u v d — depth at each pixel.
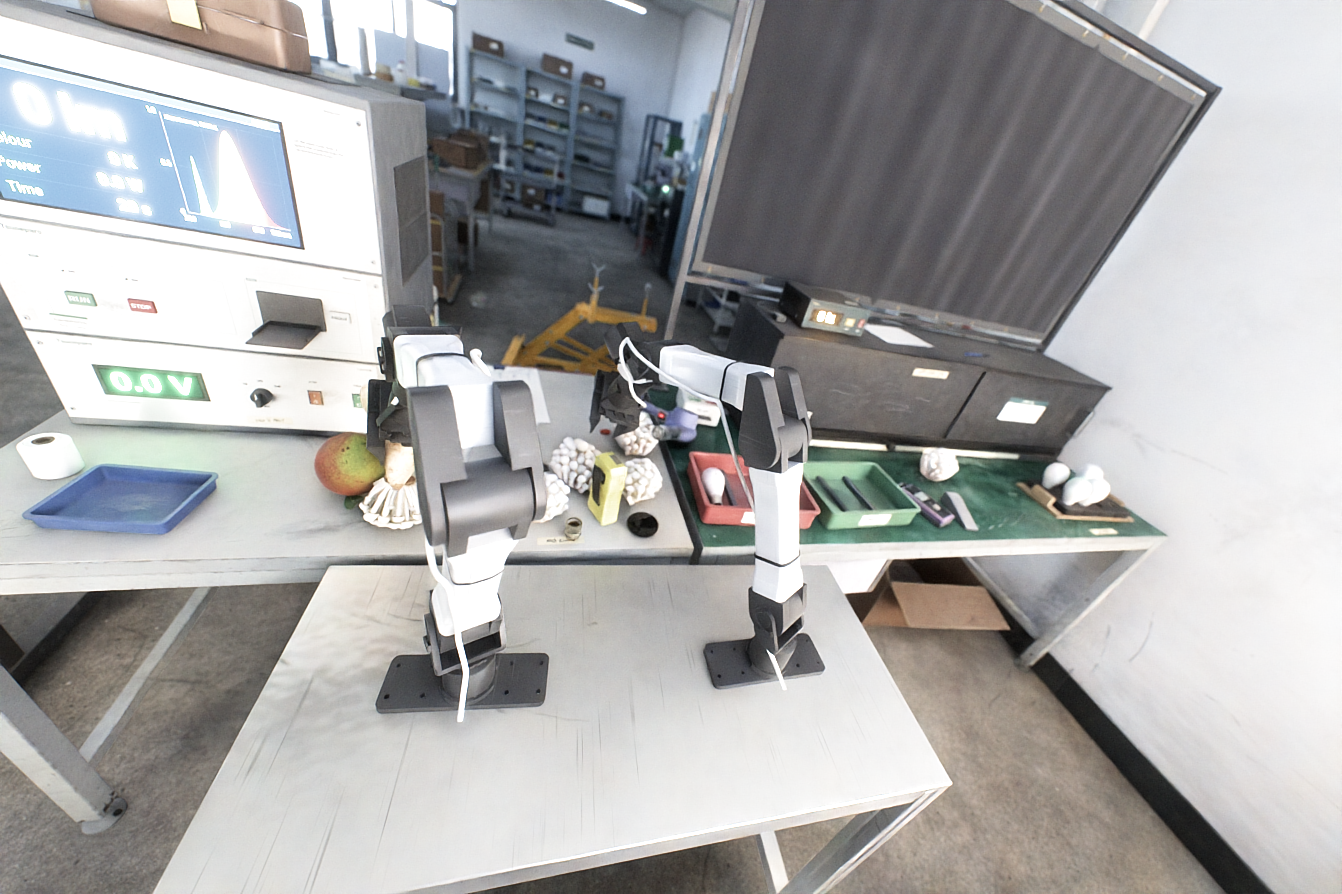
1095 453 1.738
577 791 0.542
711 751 0.615
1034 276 1.662
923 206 1.397
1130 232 1.678
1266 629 1.318
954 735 1.561
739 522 1.005
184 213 0.680
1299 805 1.245
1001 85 1.257
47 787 0.827
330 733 0.530
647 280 5.606
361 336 0.834
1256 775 1.319
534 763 0.555
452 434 0.353
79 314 0.714
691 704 0.661
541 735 0.581
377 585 0.693
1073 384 1.565
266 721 0.525
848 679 0.759
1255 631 1.337
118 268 0.696
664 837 0.526
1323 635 1.225
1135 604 1.599
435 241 3.312
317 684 0.567
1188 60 1.555
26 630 1.116
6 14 0.546
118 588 0.651
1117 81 1.340
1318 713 1.225
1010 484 1.533
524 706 0.602
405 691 0.576
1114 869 1.332
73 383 0.761
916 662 1.778
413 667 0.601
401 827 0.479
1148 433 1.594
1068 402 1.620
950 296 1.613
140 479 0.734
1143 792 1.539
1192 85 1.542
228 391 0.828
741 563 0.993
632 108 7.882
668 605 0.793
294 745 0.513
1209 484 1.445
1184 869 1.380
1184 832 1.442
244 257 0.728
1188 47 1.557
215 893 0.413
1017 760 1.541
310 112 0.656
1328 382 1.243
